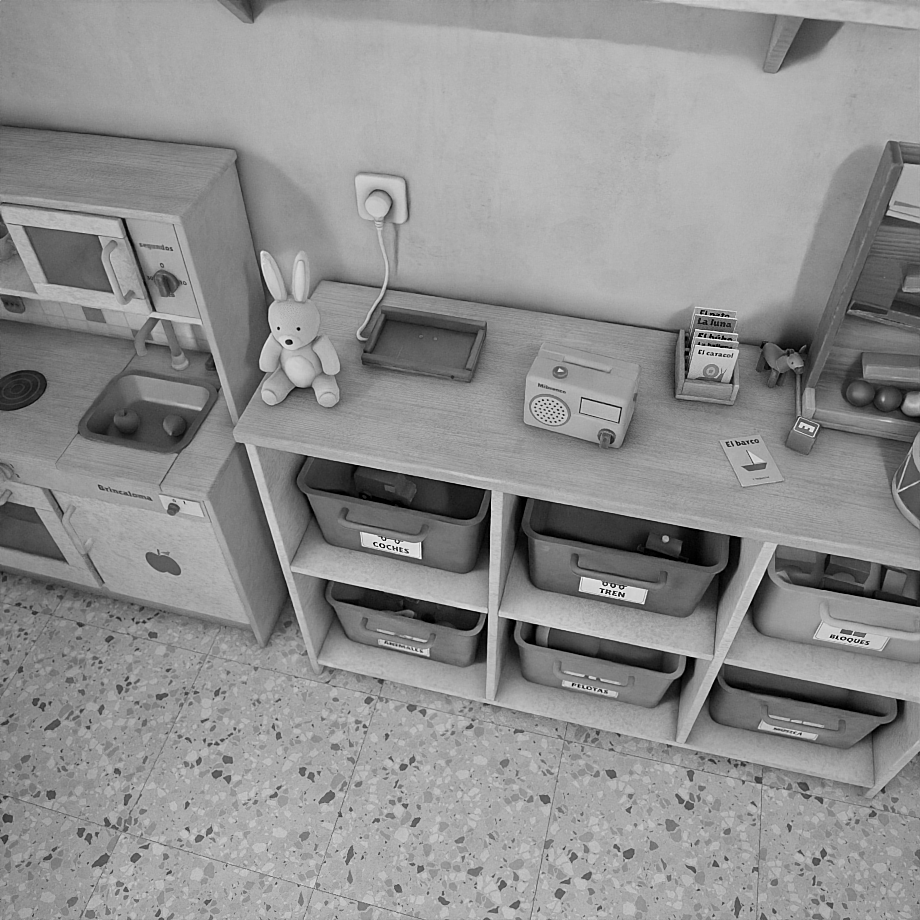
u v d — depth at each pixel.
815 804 1.644
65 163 1.326
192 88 1.298
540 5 1.082
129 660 1.876
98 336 1.746
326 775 1.702
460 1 1.103
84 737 1.758
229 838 1.621
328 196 1.386
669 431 1.246
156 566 1.734
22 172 1.312
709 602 1.469
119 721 1.781
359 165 1.328
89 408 1.602
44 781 1.696
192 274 1.310
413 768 1.709
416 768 1.709
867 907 1.516
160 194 1.258
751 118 1.120
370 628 1.742
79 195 1.262
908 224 1.082
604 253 1.335
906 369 1.185
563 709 1.716
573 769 1.702
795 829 1.613
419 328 1.384
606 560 1.360
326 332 1.404
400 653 1.805
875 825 1.613
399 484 1.583
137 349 1.525
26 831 1.629
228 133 1.343
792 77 1.067
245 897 1.550
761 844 1.597
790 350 1.243
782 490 1.170
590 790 1.674
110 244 1.271
